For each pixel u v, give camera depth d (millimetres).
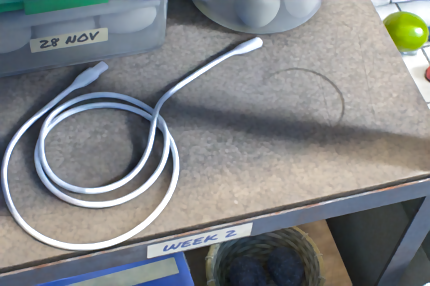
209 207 804
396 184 847
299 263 1192
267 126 865
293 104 884
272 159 842
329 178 834
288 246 1238
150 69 897
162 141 844
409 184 839
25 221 780
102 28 852
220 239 815
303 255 1223
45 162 810
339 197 833
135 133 847
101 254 770
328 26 953
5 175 801
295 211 814
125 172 819
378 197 842
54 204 793
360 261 1306
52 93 868
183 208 801
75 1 794
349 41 943
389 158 853
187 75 896
